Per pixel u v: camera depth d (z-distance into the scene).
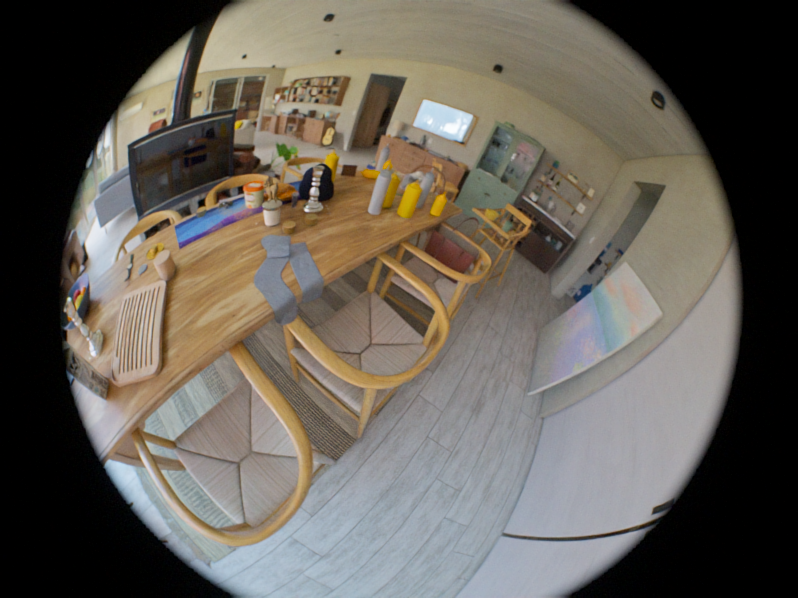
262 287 0.594
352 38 1.704
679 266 0.516
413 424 1.184
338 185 1.255
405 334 1.060
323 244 0.820
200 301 0.473
